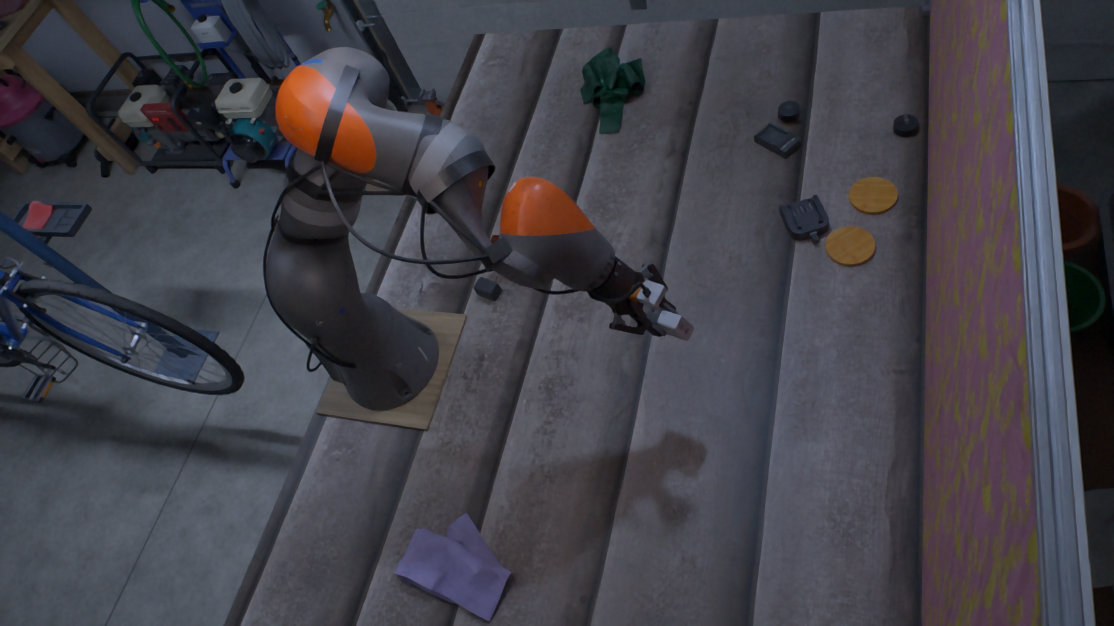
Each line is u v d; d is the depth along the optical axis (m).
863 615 1.261
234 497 2.835
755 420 1.488
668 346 1.627
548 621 1.394
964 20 1.274
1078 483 0.532
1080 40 2.644
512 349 1.733
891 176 1.700
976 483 0.873
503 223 1.188
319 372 3.040
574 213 1.179
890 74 1.855
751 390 1.523
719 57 2.049
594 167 1.961
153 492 2.950
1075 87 2.777
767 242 1.697
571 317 1.735
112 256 3.795
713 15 2.912
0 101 3.982
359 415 1.741
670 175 1.877
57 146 4.221
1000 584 0.721
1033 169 0.676
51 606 2.802
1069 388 0.567
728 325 1.614
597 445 1.551
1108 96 2.719
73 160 4.295
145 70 3.920
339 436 1.736
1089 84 2.767
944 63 1.520
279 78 3.927
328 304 1.425
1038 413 0.563
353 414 1.747
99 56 3.924
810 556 1.331
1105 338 1.446
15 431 3.332
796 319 1.578
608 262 1.225
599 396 1.609
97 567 2.837
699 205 1.804
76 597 2.793
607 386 1.616
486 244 1.176
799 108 1.830
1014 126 0.717
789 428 1.461
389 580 1.520
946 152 1.379
